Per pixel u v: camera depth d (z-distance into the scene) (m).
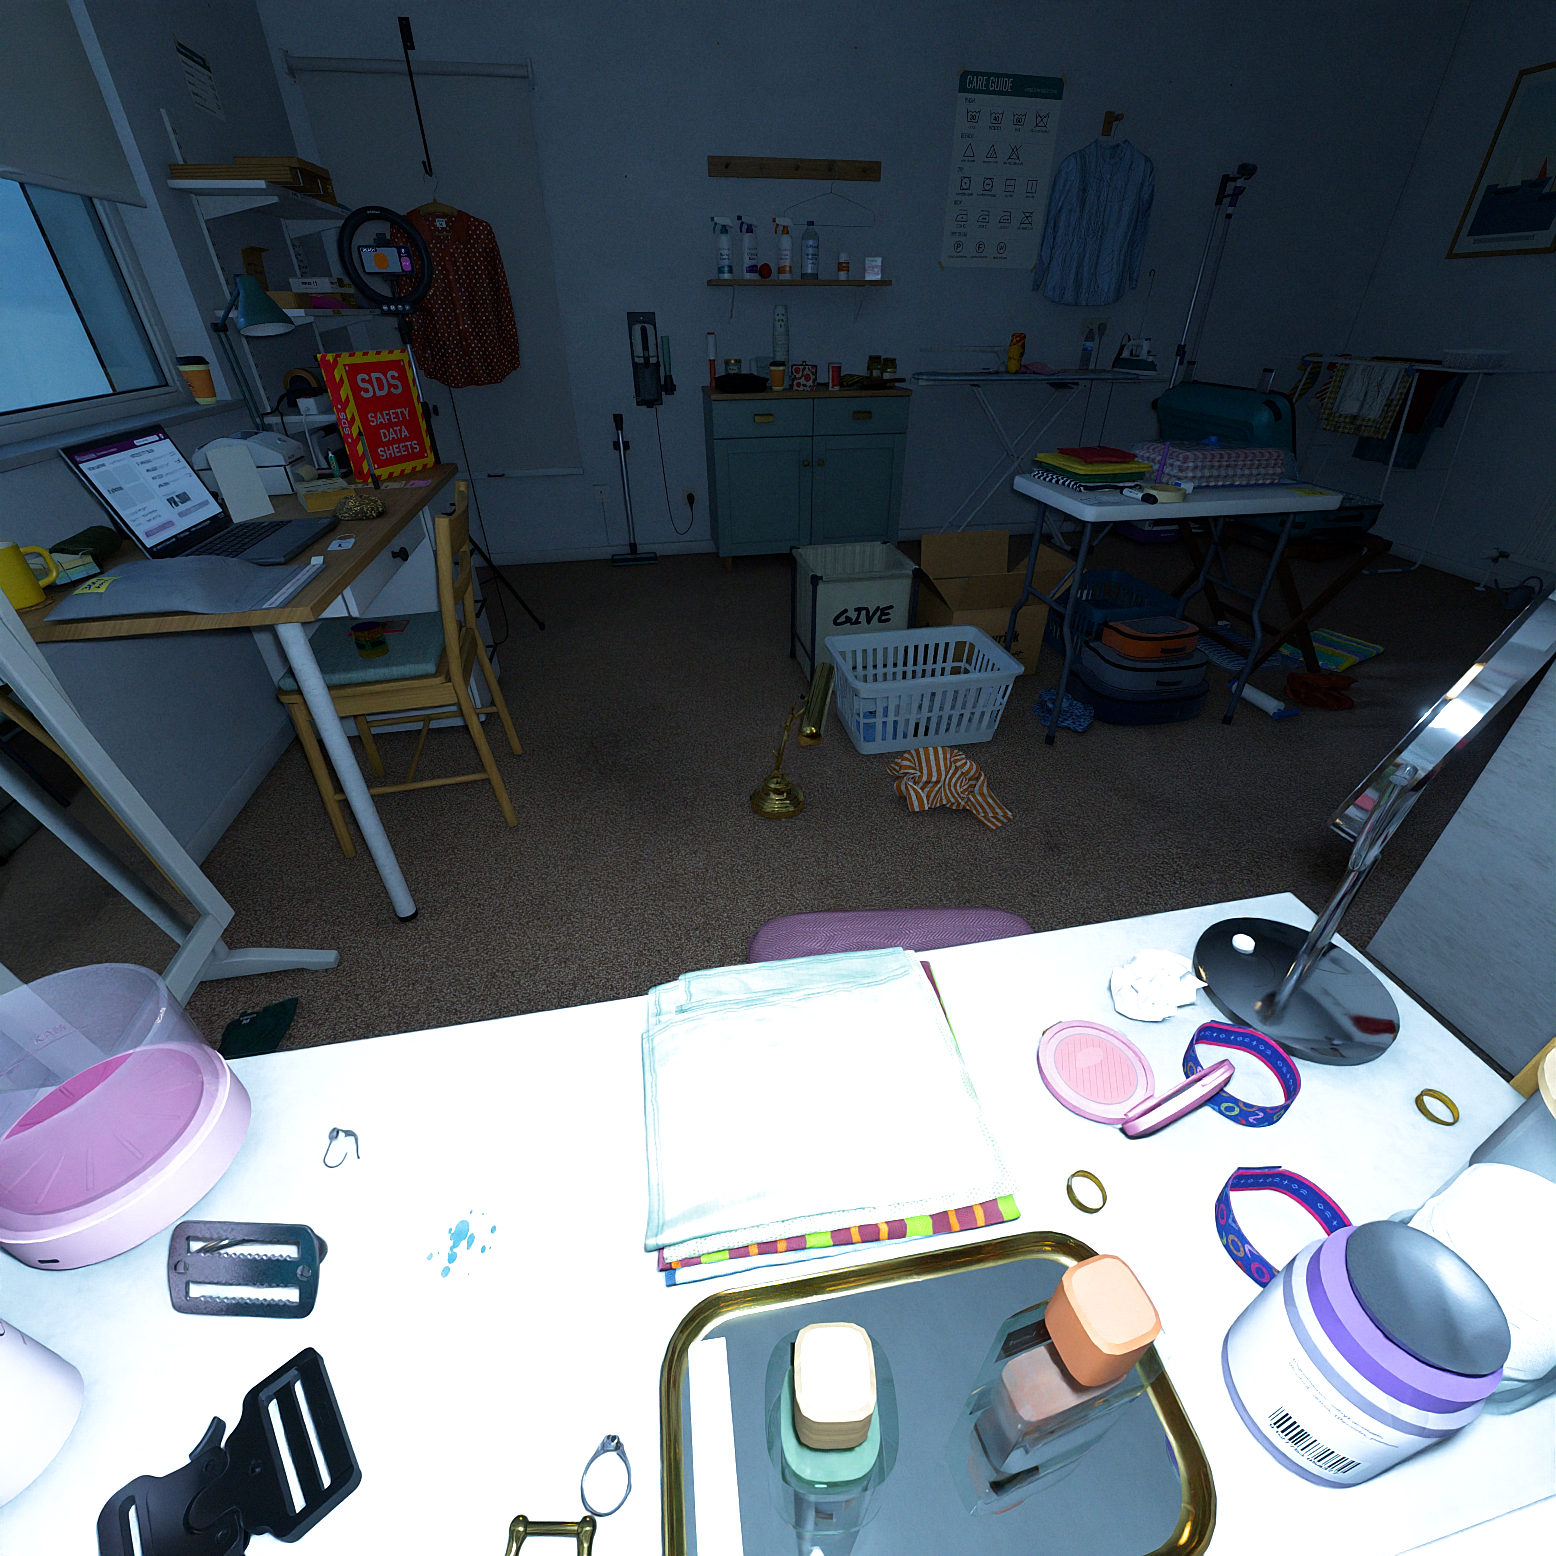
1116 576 2.856
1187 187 3.398
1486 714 0.288
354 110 2.681
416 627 1.744
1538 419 3.177
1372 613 3.131
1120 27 3.015
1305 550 3.775
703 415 3.541
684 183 3.027
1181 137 3.280
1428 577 3.557
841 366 3.541
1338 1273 0.244
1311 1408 0.247
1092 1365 0.220
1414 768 0.307
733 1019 0.426
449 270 2.923
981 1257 0.328
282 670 2.052
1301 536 2.292
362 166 2.772
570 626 3.013
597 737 2.234
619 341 3.299
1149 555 3.861
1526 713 1.147
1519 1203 0.273
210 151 2.115
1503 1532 0.219
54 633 1.073
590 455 3.540
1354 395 3.466
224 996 1.392
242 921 1.564
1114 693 2.256
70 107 1.585
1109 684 2.272
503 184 2.887
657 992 0.461
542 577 3.564
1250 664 2.175
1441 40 3.257
